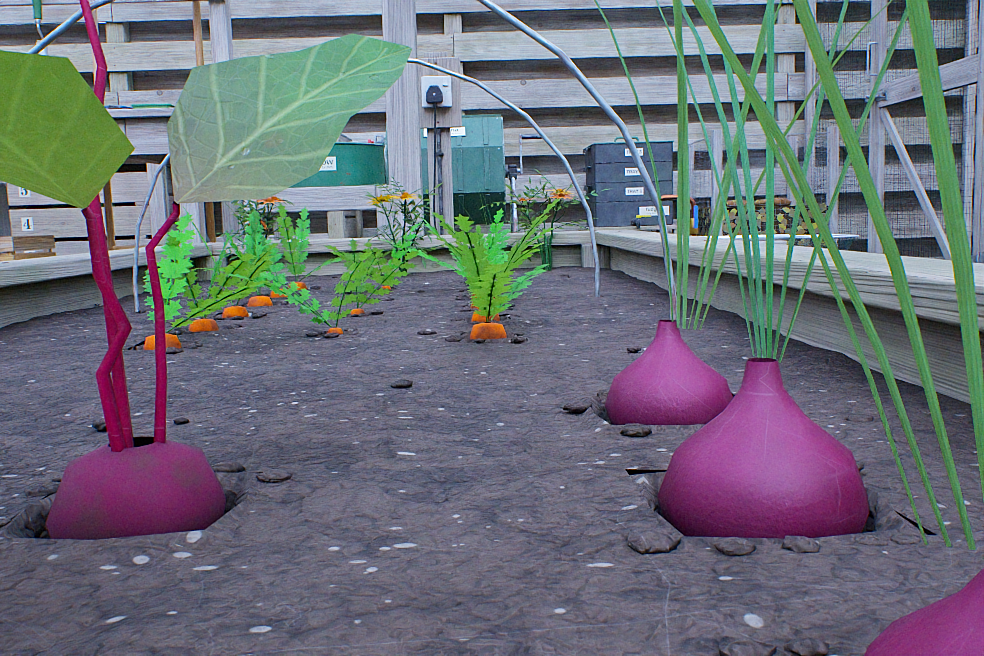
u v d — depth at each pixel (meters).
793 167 0.142
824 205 4.556
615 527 0.272
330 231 4.246
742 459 0.272
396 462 0.359
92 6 0.585
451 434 0.403
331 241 1.536
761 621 0.208
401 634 0.206
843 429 0.382
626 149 4.660
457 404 0.465
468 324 0.791
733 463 0.272
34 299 0.960
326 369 0.578
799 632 0.202
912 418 0.393
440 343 0.684
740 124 0.343
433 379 0.535
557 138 5.131
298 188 2.746
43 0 3.091
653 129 5.136
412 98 1.600
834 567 0.237
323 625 0.209
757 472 0.268
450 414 0.442
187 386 0.523
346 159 2.794
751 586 0.227
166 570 0.254
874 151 4.237
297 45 5.044
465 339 0.691
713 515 0.270
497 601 0.224
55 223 4.241
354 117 5.210
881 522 0.278
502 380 0.525
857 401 0.437
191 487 0.299
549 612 0.217
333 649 0.197
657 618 0.212
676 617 0.212
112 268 1.104
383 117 5.214
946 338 0.446
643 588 0.230
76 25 5.121
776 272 0.614
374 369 0.579
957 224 0.131
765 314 0.723
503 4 5.043
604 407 0.461
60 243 4.251
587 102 5.112
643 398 0.411
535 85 5.096
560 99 5.107
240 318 0.897
